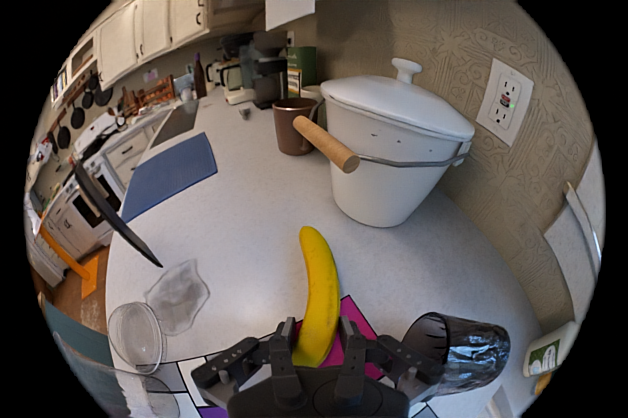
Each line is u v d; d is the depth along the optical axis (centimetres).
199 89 76.2
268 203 25.9
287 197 26.7
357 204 21.1
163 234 21.5
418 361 6.5
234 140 39.3
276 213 24.7
